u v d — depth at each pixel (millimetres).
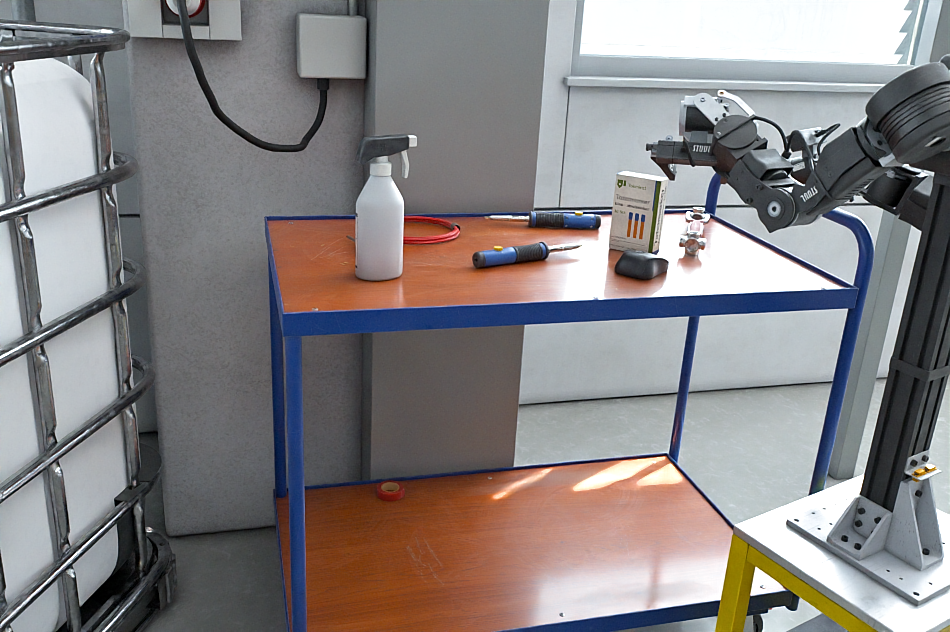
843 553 1403
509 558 1811
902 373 1346
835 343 3153
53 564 1517
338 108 1885
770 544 1433
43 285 1432
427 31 1729
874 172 1185
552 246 1627
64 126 1440
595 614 1663
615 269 1560
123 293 1594
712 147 1354
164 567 1873
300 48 1752
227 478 2124
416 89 1763
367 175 1888
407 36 1723
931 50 2147
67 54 1378
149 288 1919
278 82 1835
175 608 1915
